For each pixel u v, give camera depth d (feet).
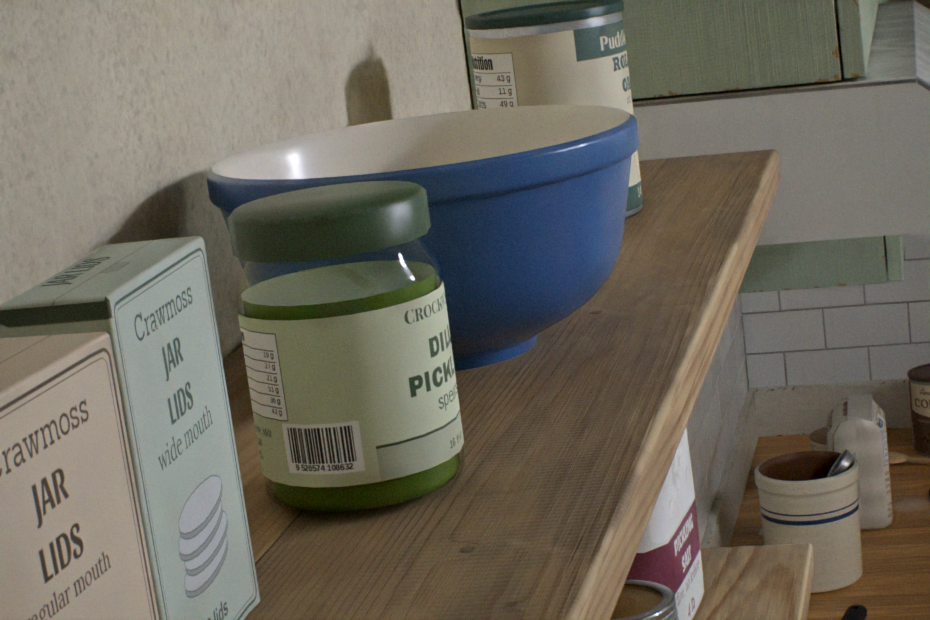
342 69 4.116
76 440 1.525
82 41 2.857
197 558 1.920
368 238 2.278
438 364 2.360
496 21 4.016
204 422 1.975
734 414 10.690
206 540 1.951
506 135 3.365
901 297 11.162
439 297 2.367
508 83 4.043
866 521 9.689
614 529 2.210
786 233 5.119
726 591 4.808
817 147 5.045
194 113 3.277
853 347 11.299
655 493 2.512
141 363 1.819
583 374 2.896
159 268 1.890
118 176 2.955
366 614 2.033
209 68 3.359
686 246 3.754
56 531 1.482
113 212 2.928
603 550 2.141
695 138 5.116
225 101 3.424
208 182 3.012
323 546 2.269
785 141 5.062
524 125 3.347
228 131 3.429
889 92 4.967
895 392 11.263
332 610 2.057
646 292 3.395
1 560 1.401
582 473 2.418
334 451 2.317
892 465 10.668
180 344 1.926
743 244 3.828
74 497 1.514
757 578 4.866
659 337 3.061
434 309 2.353
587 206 2.890
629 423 2.609
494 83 4.069
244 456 2.691
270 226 2.283
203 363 1.990
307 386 2.306
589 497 2.321
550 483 2.395
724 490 9.717
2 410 1.419
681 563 4.538
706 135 5.107
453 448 2.393
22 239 2.628
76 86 2.827
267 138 3.627
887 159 5.009
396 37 4.549
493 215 2.796
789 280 7.703
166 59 3.171
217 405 2.022
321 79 3.971
